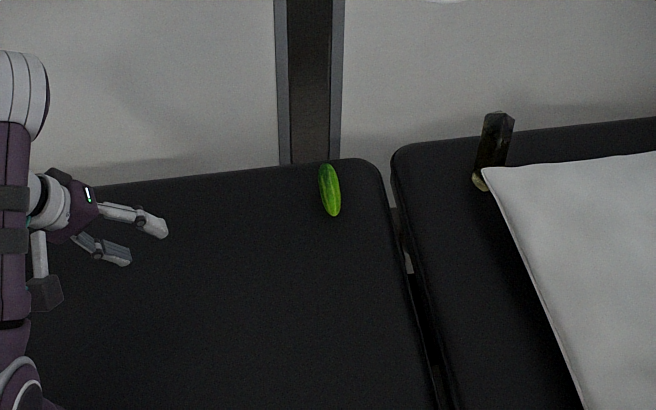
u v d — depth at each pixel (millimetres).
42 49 985
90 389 831
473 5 1003
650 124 999
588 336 750
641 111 1171
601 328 745
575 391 789
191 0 957
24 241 536
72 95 1042
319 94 1079
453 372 819
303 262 913
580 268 792
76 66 1009
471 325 841
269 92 1073
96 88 1038
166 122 1092
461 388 804
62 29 967
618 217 805
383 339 849
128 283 907
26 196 538
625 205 814
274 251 924
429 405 804
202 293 894
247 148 1143
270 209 960
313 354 842
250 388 823
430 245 905
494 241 902
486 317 845
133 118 1081
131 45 995
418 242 917
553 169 876
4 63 530
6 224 527
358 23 1006
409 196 953
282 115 1101
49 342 866
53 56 995
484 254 892
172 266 918
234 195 976
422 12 1004
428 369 837
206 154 1143
